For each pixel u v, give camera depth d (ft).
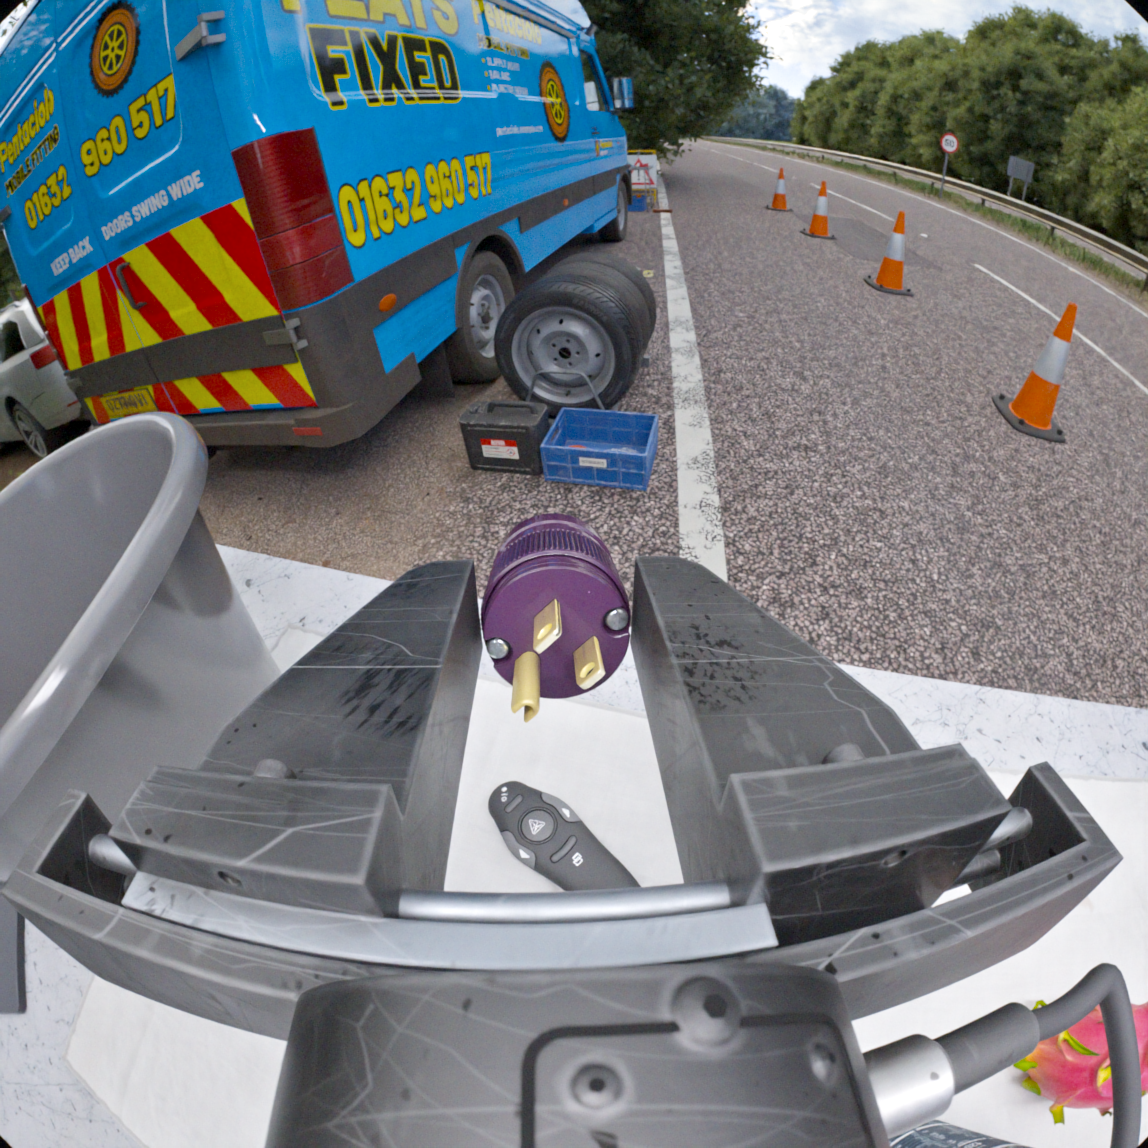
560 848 0.939
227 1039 0.686
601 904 0.165
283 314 4.189
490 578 0.412
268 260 3.730
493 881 0.964
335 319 4.380
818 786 0.166
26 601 0.921
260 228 3.480
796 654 0.276
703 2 17.749
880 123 102.249
